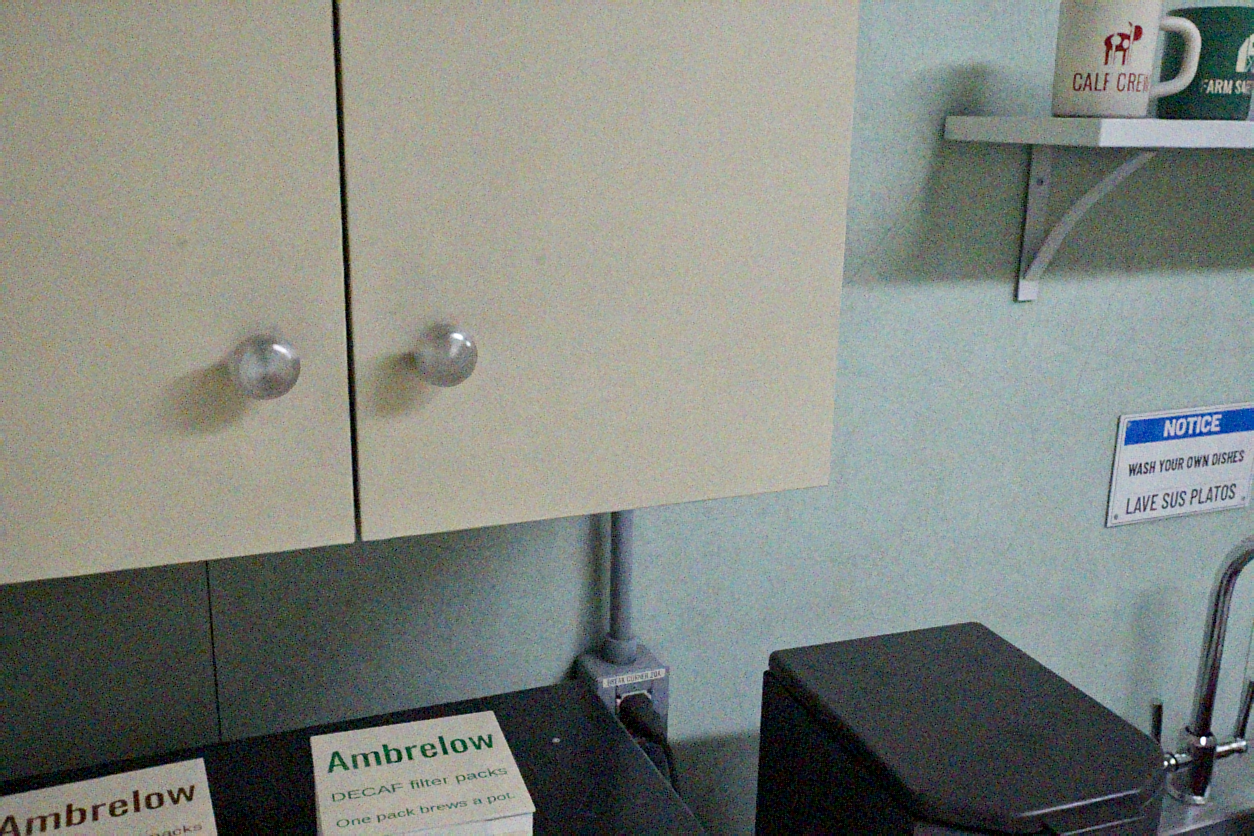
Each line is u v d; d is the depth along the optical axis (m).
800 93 0.691
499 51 0.618
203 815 0.633
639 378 0.696
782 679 0.939
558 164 0.645
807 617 1.184
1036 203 1.160
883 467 1.175
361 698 1.017
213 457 0.612
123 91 0.554
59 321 0.568
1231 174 1.260
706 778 1.184
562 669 1.088
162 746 0.959
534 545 1.046
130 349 0.583
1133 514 1.322
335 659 0.999
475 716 0.742
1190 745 1.338
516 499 0.684
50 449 0.580
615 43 0.641
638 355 0.692
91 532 0.597
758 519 1.132
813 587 1.178
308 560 0.969
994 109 1.122
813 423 0.752
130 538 0.605
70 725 0.926
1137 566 1.351
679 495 0.726
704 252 0.692
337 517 0.645
